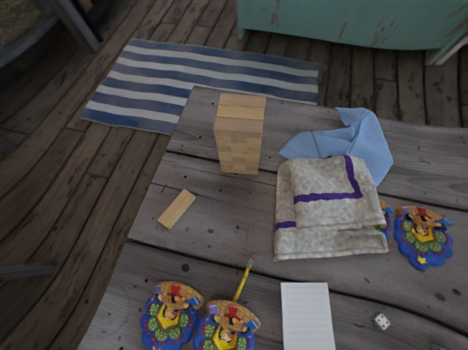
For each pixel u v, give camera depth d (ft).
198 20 4.823
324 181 1.398
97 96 3.867
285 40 4.448
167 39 4.565
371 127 1.675
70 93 3.963
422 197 1.480
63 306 2.554
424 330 1.186
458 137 1.671
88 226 2.936
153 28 4.717
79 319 2.493
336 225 1.308
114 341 1.180
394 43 3.858
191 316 1.192
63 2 3.845
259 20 4.067
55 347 2.419
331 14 3.700
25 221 2.985
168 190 1.537
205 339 1.120
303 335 1.147
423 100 3.729
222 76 4.008
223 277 1.304
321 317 1.180
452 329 1.266
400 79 3.948
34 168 3.322
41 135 3.578
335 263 1.321
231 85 3.914
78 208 3.043
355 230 1.313
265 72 4.031
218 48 4.372
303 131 1.722
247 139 1.236
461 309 1.228
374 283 1.268
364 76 3.990
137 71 4.124
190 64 4.161
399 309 1.217
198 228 1.424
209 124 1.768
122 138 3.515
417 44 3.834
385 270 1.296
